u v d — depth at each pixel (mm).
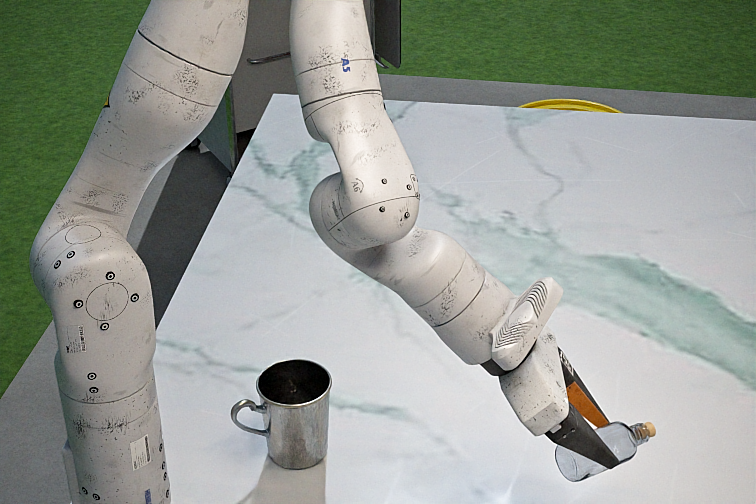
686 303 1614
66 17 4665
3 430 2678
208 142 3498
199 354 1540
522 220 1787
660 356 1524
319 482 1351
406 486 1344
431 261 1084
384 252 1116
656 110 3869
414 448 1394
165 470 1300
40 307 3132
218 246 1741
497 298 1110
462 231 1765
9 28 4587
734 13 4610
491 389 1477
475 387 1480
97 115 3999
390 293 1642
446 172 1904
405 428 1422
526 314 1081
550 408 1102
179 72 1087
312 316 1602
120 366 1184
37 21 4638
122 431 1222
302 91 1075
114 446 1228
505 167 1914
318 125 1066
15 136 3889
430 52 4363
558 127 2020
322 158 1945
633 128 2013
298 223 1789
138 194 1190
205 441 1408
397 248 1117
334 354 1536
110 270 1127
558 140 1983
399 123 2039
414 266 1090
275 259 1712
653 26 4522
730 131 2000
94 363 1170
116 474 1247
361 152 1049
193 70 1089
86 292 1125
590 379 1490
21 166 3731
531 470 1362
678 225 1770
